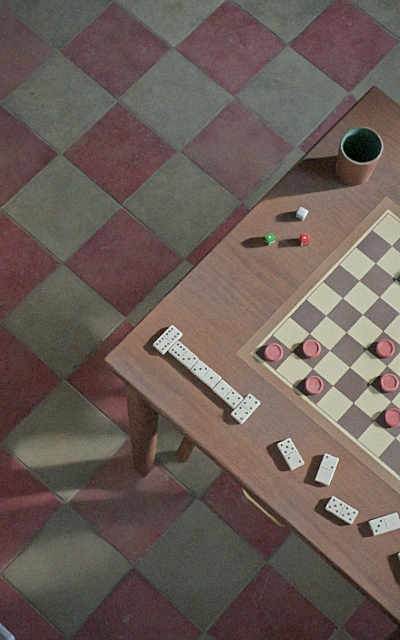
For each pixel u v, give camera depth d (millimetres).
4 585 2783
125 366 2195
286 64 3261
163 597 2784
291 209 2309
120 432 2910
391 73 3261
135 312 3014
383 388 2187
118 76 3234
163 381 2188
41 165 3141
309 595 2796
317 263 2273
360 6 3327
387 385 2189
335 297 2251
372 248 2286
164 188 3129
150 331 2219
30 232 3077
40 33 3270
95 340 2986
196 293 2246
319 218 2304
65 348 2977
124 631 2757
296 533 2109
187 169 3149
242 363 2203
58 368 2959
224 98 3222
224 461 2142
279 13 3313
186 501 2859
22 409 2922
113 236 3080
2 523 2830
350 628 2775
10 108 3193
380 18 3316
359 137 2294
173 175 3142
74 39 3268
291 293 2252
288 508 2118
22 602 2772
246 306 2241
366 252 2283
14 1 3300
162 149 3166
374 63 3270
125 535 2829
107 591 2785
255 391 2186
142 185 3132
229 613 2777
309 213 2307
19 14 3288
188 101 3216
